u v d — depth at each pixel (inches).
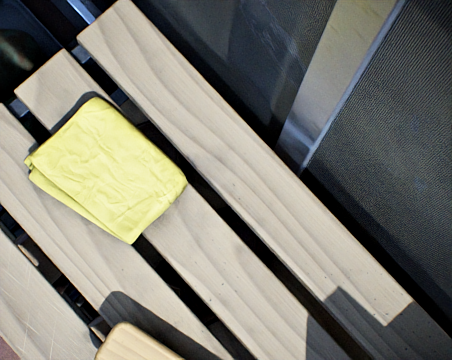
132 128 35.65
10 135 36.07
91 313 55.45
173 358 33.17
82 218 35.59
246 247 35.47
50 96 36.32
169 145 43.34
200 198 35.75
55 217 35.59
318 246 35.49
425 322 35.08
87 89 36.37
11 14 58.08
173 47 36.67
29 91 36.34
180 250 35.43
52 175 35.25
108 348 33.21
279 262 44.10
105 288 35.19
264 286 35.24
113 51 36.61
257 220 35.63
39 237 35.47
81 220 35.58
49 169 35.29
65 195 35.27
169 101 36.32
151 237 35.50
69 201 35.26
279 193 35.79
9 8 58.14
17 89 36.35
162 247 35.44
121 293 35.16
